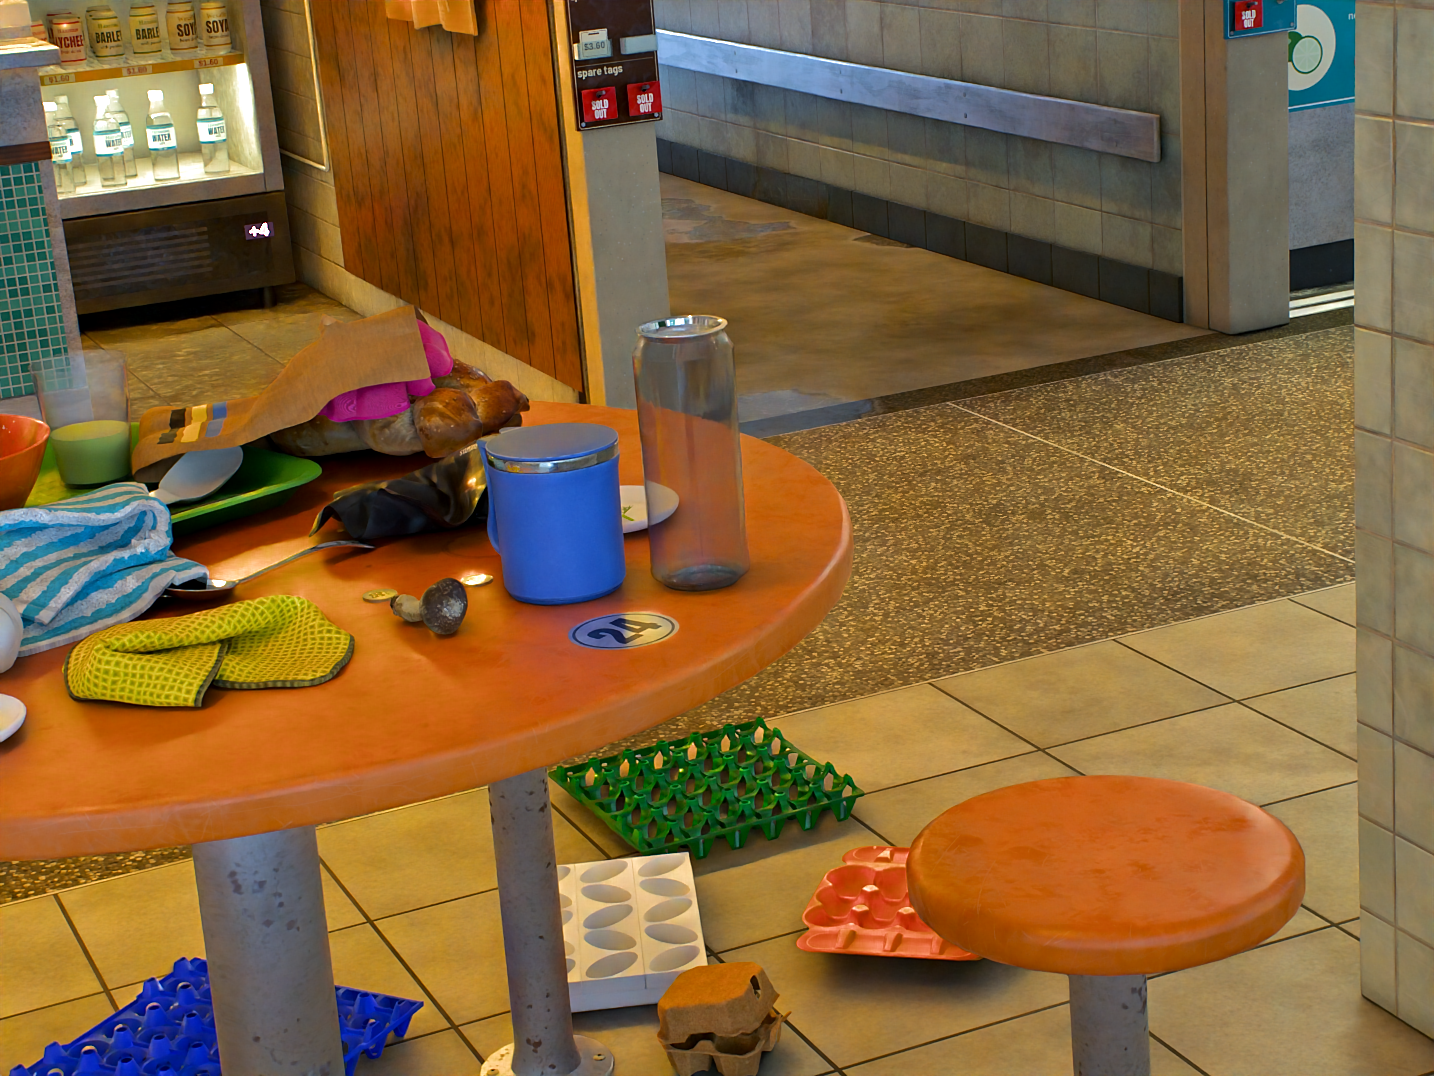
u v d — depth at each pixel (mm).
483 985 2849
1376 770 2587
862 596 4010
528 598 1698
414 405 2024
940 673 3663
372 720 1518
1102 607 3881
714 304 6136
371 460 2078
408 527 1861
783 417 5085
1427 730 2501
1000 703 3537
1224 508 4308
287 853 1883
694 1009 2593
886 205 6726
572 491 1670
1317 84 5671
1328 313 5581
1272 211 5422
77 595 1726
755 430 5006
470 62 5205
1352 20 5669
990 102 6112
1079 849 2007
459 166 5392
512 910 2580
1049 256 6032
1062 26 5822
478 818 3290
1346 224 5793
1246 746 3335
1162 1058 2593
